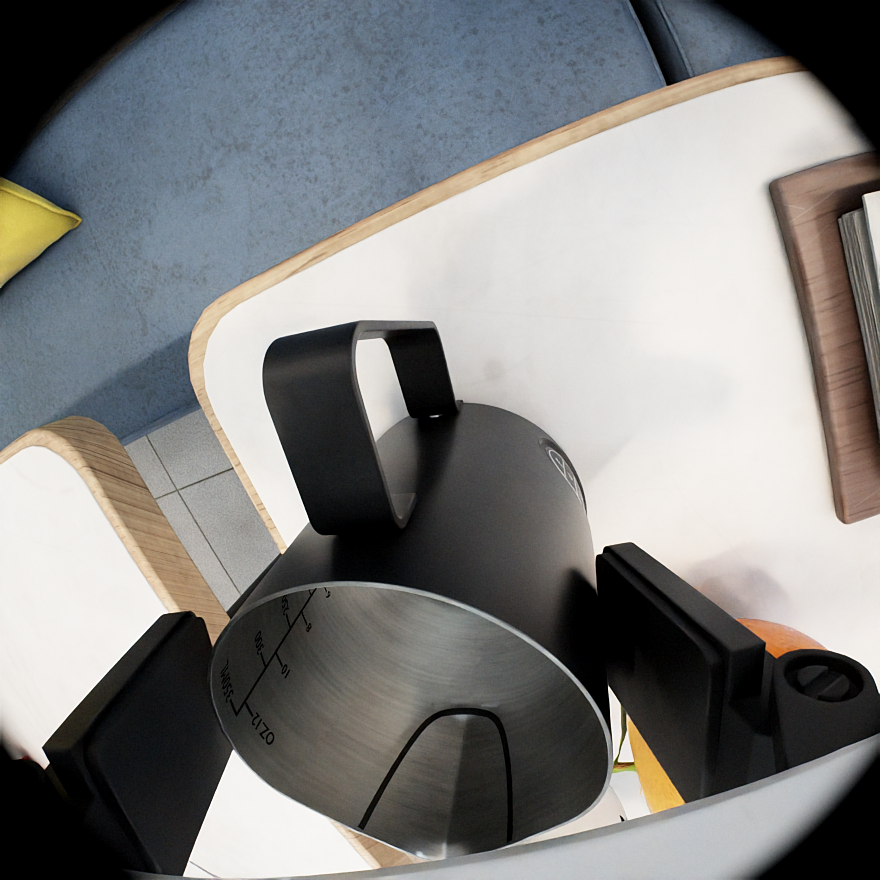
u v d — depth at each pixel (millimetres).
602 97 330
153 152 405
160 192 418
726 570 152
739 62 298
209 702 81
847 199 102
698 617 61
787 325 123
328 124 372
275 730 94
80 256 458
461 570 66
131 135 402
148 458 1122
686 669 60
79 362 507
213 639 226
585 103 334
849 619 150
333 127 373
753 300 122
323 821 258
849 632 152
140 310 468
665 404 137
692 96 108
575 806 74
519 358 141
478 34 328
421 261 136
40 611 240
